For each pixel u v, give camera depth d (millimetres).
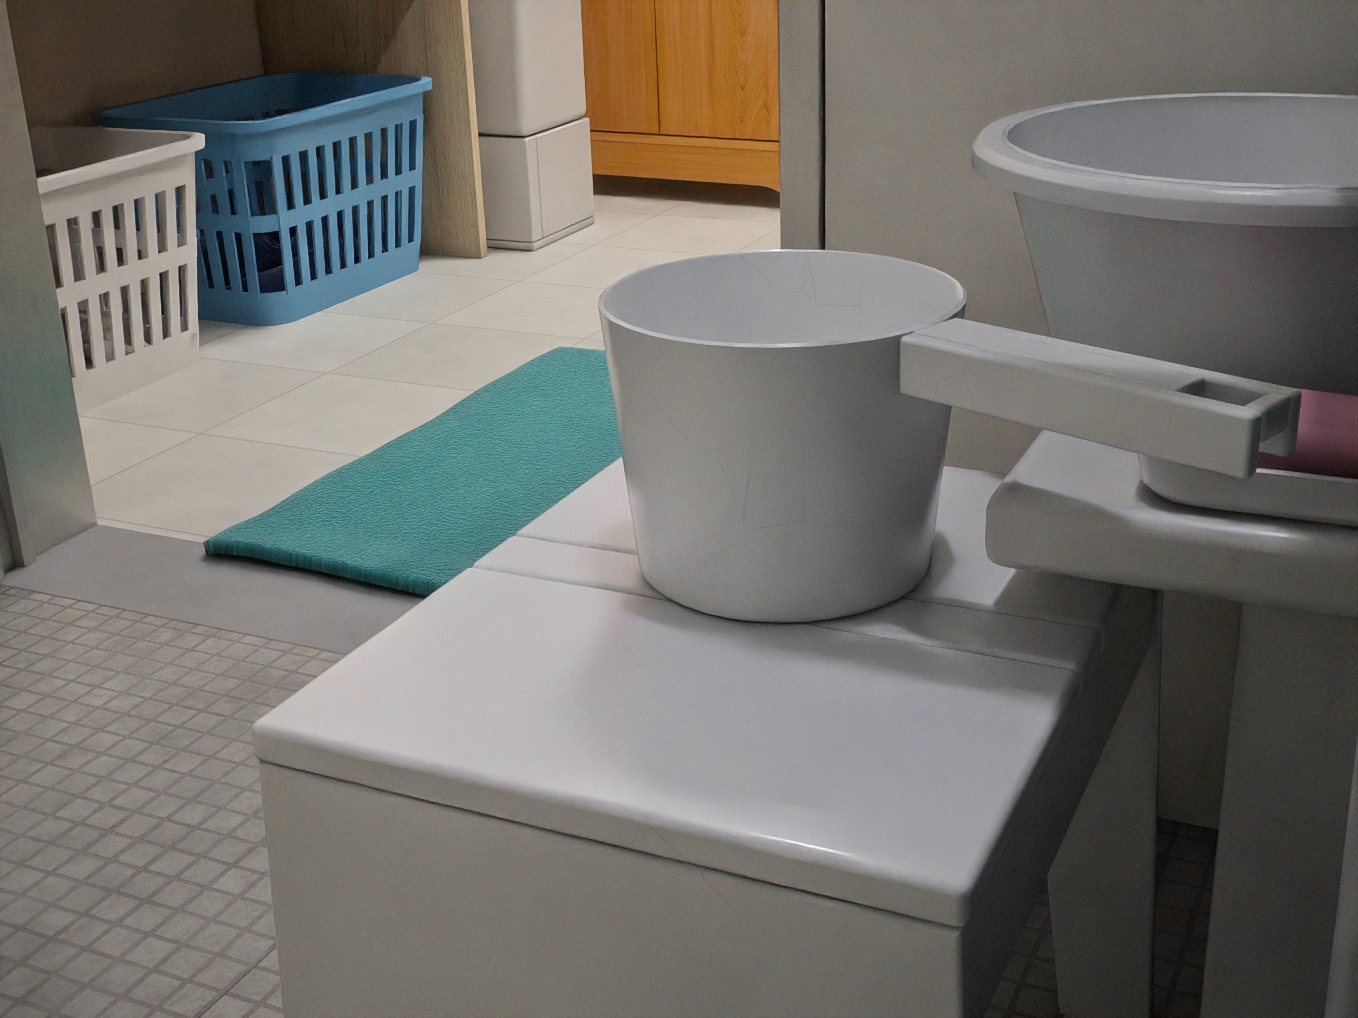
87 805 1106
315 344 2112
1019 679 598
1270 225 634
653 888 533
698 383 606
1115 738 805
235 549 1463
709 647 629
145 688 1256
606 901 544
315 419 1839
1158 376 546
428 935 585
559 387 1886
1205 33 878
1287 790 634
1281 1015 669
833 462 613
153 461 1731
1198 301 681
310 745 577
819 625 647
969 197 963
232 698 1237
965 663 611
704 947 533
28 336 1458
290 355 2071
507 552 719
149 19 2332
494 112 2482
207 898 1004
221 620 1360
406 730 578
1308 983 659
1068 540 604
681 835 520
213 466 1711
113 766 1151
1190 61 886
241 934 969
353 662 627
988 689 592
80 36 2222
